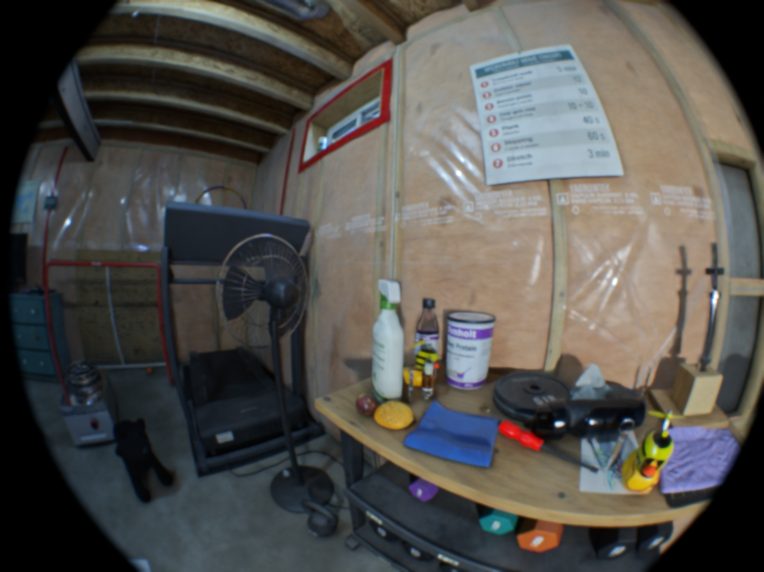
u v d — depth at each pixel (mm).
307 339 1358
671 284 289
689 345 226
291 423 1108
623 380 367
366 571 337
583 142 423
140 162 1196
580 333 478
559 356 529
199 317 1935
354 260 1058
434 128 777
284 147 1836
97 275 913
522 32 472
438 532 299
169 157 1482
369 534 444
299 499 651
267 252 758
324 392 1239
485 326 510
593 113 382
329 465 949
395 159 893
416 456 289
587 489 139
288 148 1707
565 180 504
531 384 442
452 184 740
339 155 1177
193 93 1008
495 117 593
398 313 911
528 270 578
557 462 217
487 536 261
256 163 2396
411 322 854
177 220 684
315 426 1221
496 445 296
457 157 724
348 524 573
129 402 746
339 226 1130
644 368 327
